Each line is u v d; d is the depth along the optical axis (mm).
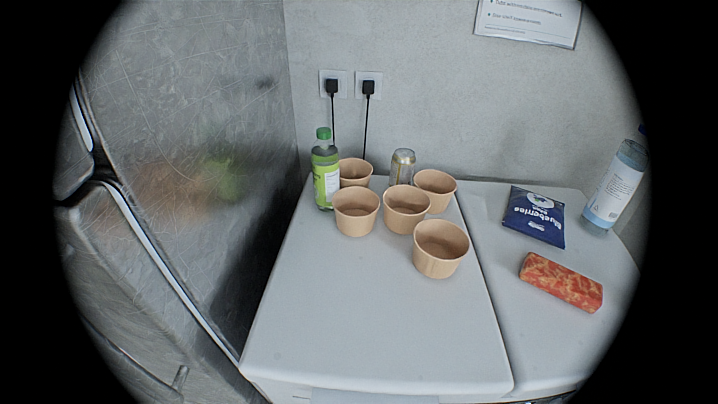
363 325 450
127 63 218
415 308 477
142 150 252
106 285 238
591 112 759
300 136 913
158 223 282
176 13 272
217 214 411
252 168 531
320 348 417
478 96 778
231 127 436
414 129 863
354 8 665
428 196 625
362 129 878
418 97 798
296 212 683
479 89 764
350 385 378
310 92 816
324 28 701
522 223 617
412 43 707
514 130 831
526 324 445
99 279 232
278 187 697
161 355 368
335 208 584
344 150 932
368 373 387
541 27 633
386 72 761
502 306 478
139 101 241
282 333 435
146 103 251
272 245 678
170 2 258
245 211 511
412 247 594
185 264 334
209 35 344
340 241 605
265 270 637
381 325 451
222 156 415
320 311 470
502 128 831
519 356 401
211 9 338
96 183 210
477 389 367
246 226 519
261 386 445
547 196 755
